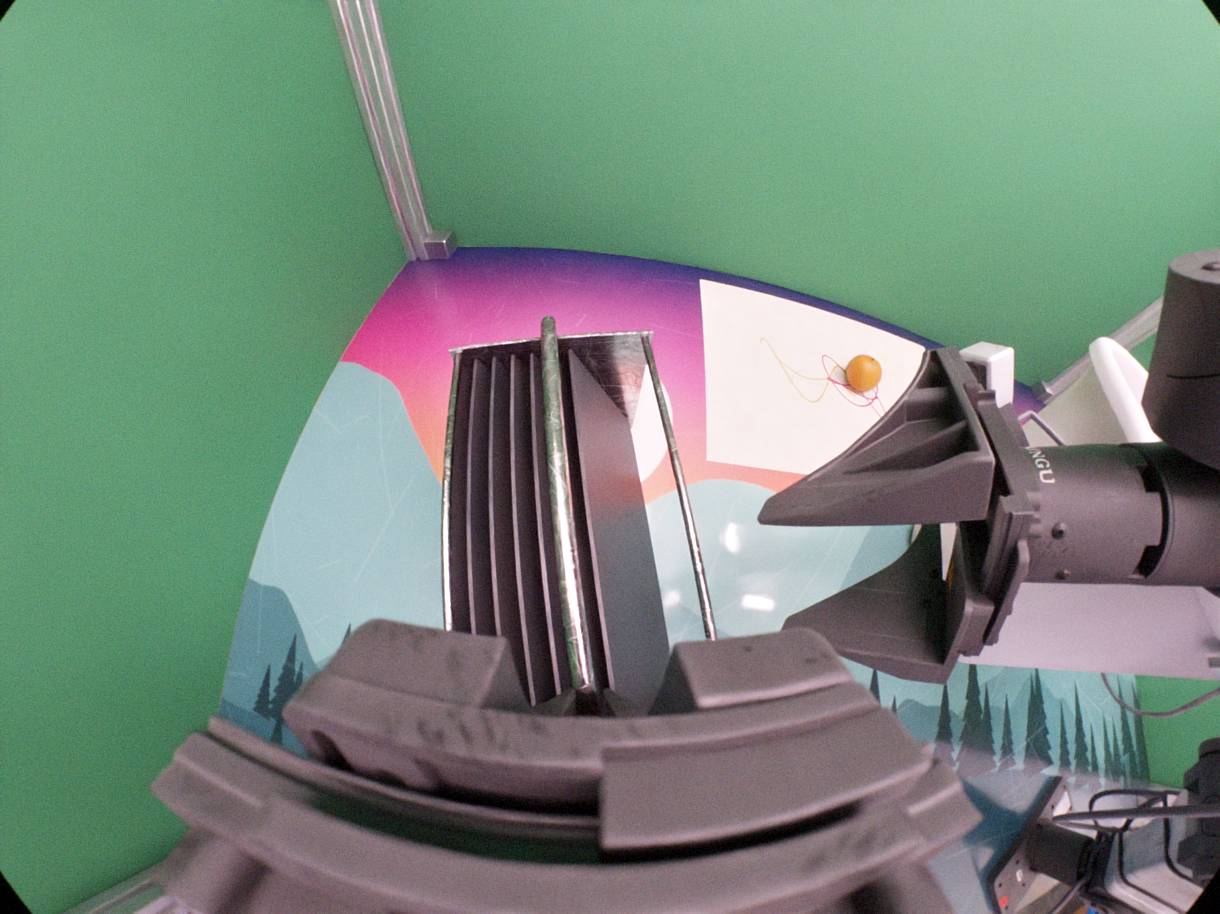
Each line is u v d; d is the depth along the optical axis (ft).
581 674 0.382
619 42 0.777
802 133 0.959
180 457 0.584
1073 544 0.194
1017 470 0.238
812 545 1.051
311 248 0.949
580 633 0.408
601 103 1.002
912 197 1.017
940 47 0.487
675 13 0.661
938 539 0.468
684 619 0.938
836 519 0.326
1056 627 0.411
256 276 0.747
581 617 0.419
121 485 0.406
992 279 1.162
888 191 1.041
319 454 1.087
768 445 1.213
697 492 1.119
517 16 0.691
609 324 1.430
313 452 1.088
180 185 0.396
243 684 0.669
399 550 0.968
